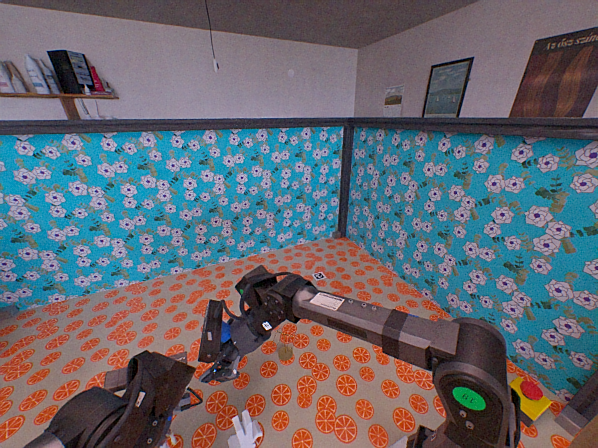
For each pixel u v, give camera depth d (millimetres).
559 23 1480
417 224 915
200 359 394
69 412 252
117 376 396
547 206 556
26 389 633
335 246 1321
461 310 814
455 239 783
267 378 657
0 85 1826
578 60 1437
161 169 907
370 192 1135
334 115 3371
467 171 706
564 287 556
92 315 869
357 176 1204
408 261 996
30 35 1947
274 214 1197
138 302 929
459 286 803
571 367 573
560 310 571
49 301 922
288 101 3026
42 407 594
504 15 1714
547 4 1511
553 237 557
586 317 532
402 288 996
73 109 2152
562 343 580
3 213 766
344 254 1244
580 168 496
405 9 1971
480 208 693
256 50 2659
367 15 2085
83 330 808
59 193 806
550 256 569
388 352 287
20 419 570
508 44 1725
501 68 1789
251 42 2610
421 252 924
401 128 848
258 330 446
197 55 2456
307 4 1873
